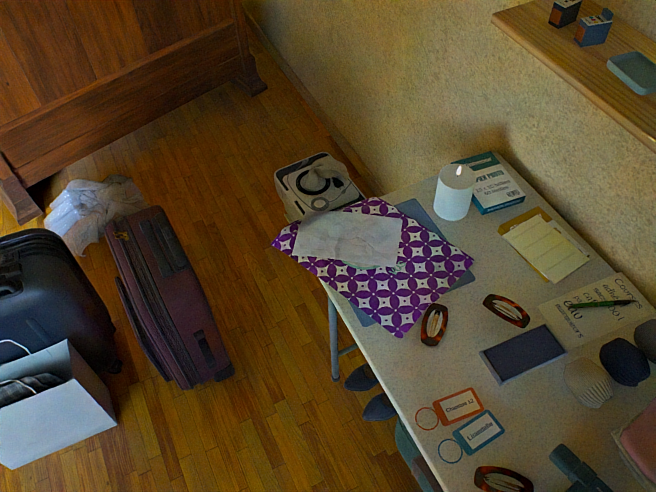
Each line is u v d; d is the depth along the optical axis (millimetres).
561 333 1064
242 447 1660
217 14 2350
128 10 2072
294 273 2043
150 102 2357
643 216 1055
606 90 818
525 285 1134
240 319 1930
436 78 1543
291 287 2006
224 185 2325
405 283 1140
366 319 1093
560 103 1145
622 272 1162
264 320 1926
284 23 2540
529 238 1175
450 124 1567
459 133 1541
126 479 1611
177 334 1460
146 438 1684
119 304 1980
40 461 1647
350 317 1099
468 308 1104
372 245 1201
